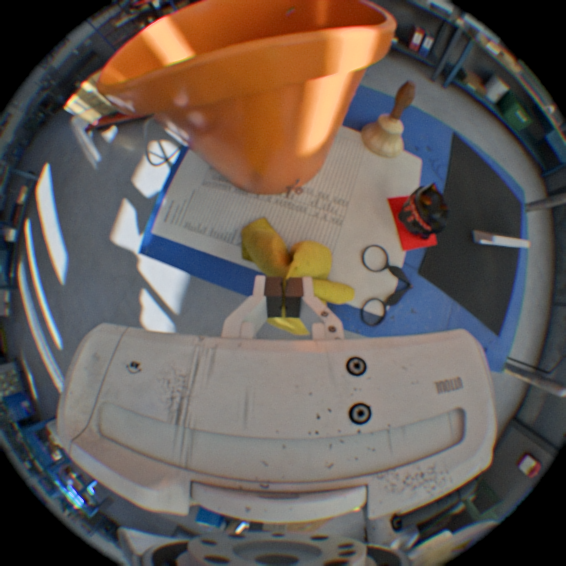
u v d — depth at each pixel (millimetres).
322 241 323
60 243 1279
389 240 314
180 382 67
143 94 69
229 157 187
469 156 292
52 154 1417
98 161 1245
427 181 307
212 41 145
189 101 83
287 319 157
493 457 756
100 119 1091
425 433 52
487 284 290
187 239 342
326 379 70
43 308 1318
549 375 590
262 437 55
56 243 1289
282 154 191
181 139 162
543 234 868
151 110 86
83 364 63
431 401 59
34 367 1402
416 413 57
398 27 677
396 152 304
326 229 322
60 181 1324
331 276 321
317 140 187
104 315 1197
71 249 1252
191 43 132
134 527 1330
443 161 303
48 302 1301
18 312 1464
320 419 60
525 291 918
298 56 63
